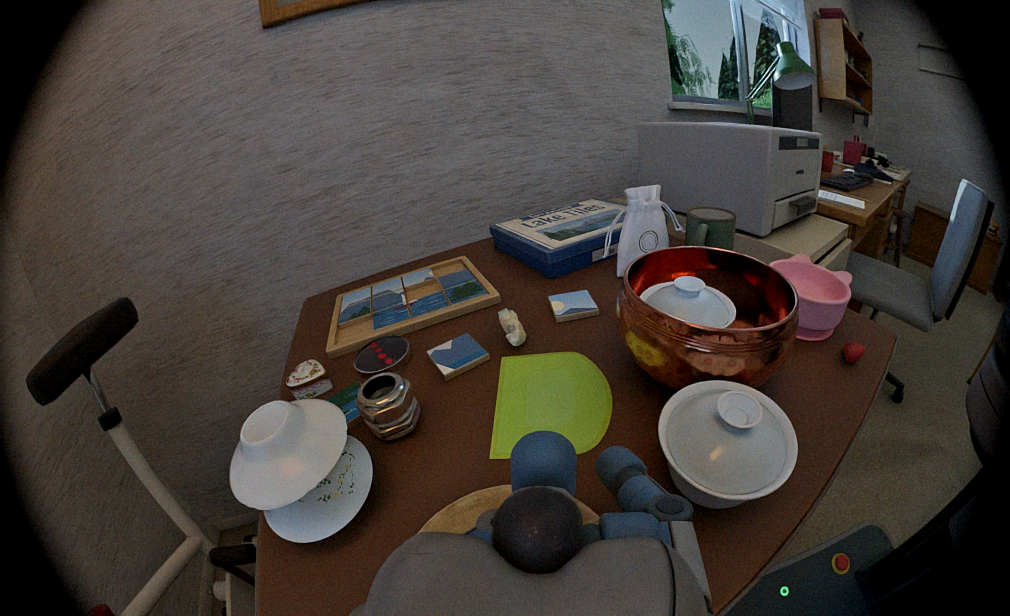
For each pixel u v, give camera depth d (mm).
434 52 590
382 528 216
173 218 491
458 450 277
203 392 657
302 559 190
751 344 198
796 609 300
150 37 298
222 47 398
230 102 460
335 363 423
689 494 171
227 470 763
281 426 186
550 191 846
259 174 552
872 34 1180
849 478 620
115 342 320
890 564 218
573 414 289
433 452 278
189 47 360
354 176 643
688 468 164
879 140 1656
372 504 235
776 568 384
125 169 390
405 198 709
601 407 291
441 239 784
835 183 746
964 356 659
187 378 624
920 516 376
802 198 540
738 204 543
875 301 665
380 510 230
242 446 176
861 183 758
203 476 731
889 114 1438
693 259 341
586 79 746
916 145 1296
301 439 192
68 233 346
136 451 343
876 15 1024
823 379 243
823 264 465
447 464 265
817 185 573
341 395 348
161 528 555
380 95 591
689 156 609
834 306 258
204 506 765
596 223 596
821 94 1212
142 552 434
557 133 784
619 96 802
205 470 728
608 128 833
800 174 515
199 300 583
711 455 158
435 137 677
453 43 595
